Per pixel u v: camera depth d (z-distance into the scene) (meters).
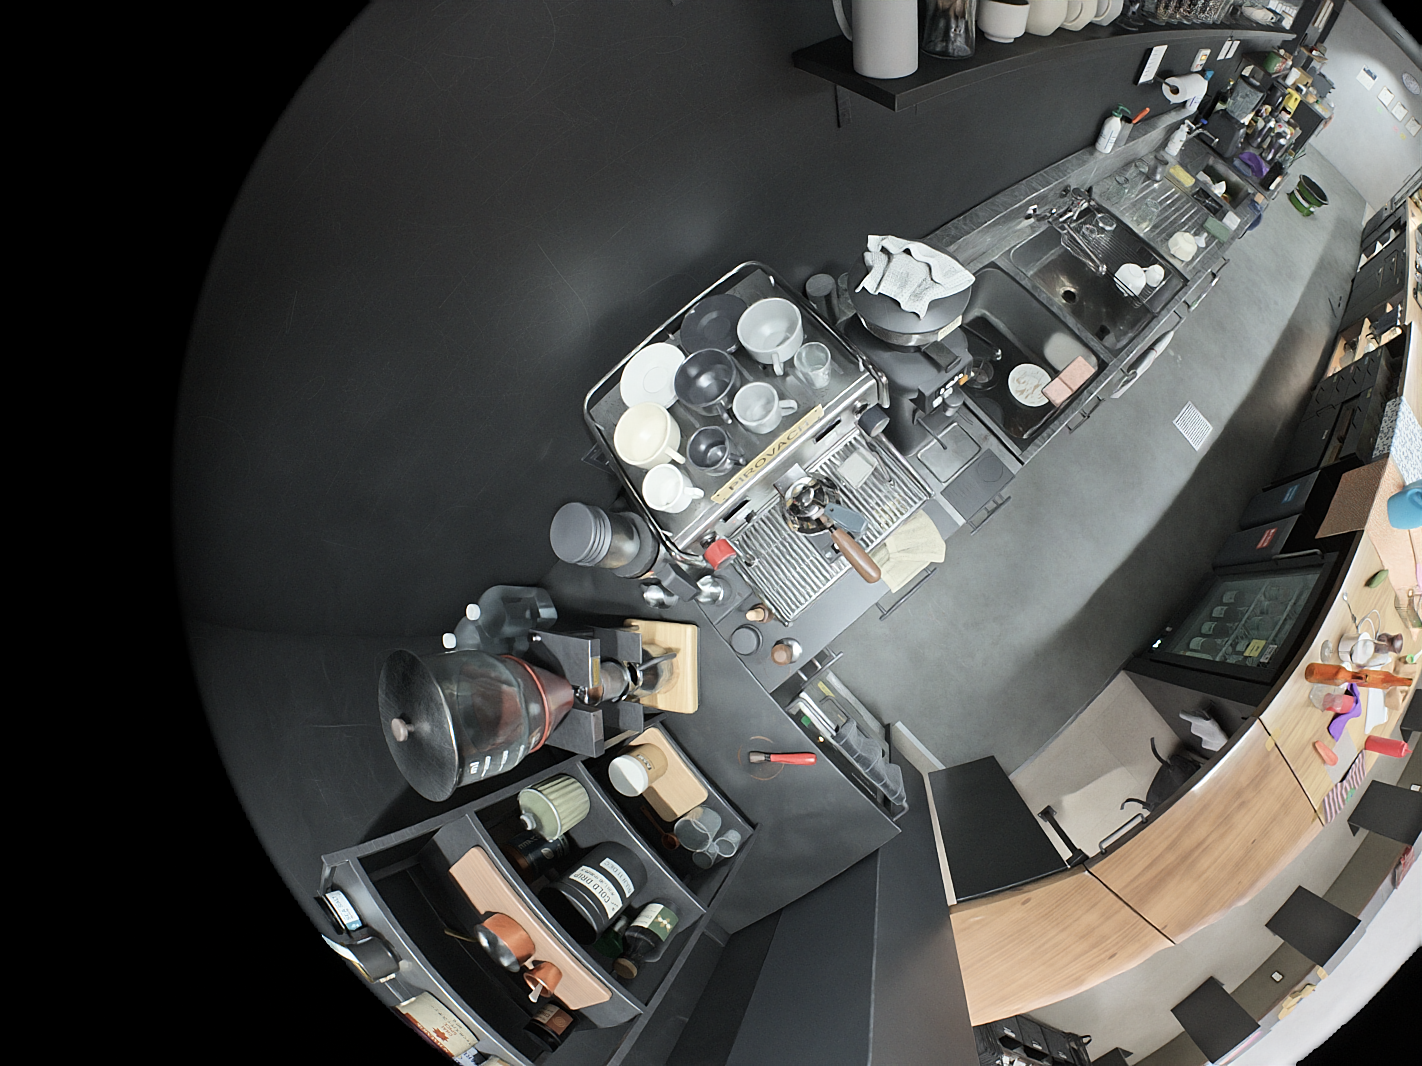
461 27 0.134
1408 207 1.427
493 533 0.724
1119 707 1.727
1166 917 0.720
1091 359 1.176
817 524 0.693
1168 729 1.686
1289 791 0.772
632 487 0.574
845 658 1.820
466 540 0.666
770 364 0.647
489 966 0.270
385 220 0.226
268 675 0.226
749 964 0.612
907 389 0.791
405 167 0.206
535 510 0.793
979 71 0.412
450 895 0.274
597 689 0.636
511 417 0.586
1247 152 1.361
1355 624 0.857
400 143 0.181
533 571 0.928
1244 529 1.837
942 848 1.621
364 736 0.390
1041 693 1.760
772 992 0.485
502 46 0.188
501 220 0.353
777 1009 0.430
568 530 0.521
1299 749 0.798
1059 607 1.834
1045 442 1.105
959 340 0.799
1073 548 1.884
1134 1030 1.183
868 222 0.880
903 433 1.010
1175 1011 1.158
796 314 0.600
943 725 1.748
